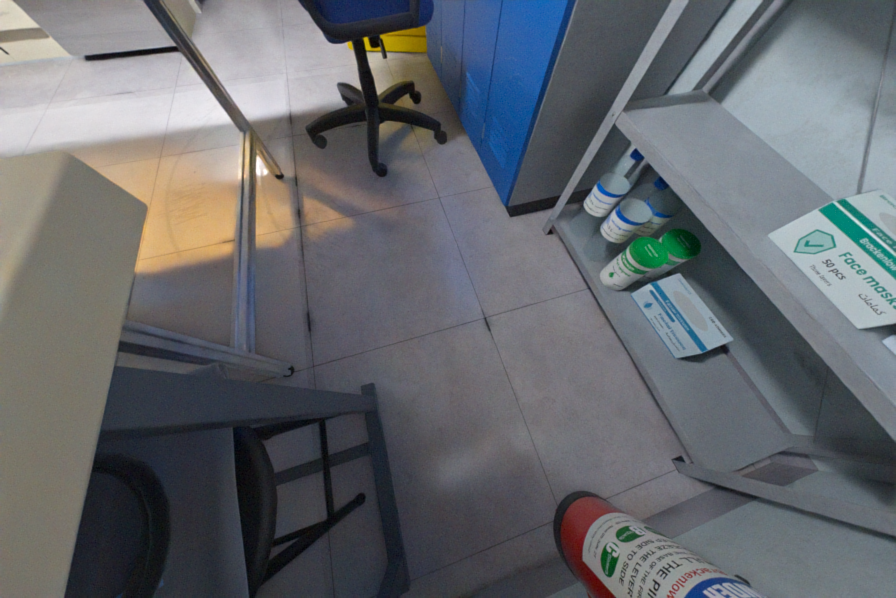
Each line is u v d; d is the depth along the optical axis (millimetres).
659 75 679
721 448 654
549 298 925
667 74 683
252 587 278
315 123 1122
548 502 679
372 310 889
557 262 989
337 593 598
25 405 82
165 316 861
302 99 1372
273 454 708
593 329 881
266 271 941
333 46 1603
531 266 979
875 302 366
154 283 910
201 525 265
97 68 1441
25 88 1350
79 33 1348
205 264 946
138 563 229
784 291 419
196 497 274
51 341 91
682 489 699
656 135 566
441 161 1203
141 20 1368
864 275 370
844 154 487
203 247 976
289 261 961
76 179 112
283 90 1401
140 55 1506
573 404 781
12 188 101
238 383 250
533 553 636
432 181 1149
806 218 408
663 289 742
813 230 405
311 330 854
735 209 482
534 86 640
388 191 1117
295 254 974
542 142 764
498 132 877
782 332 637
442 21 1094
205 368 331
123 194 130
